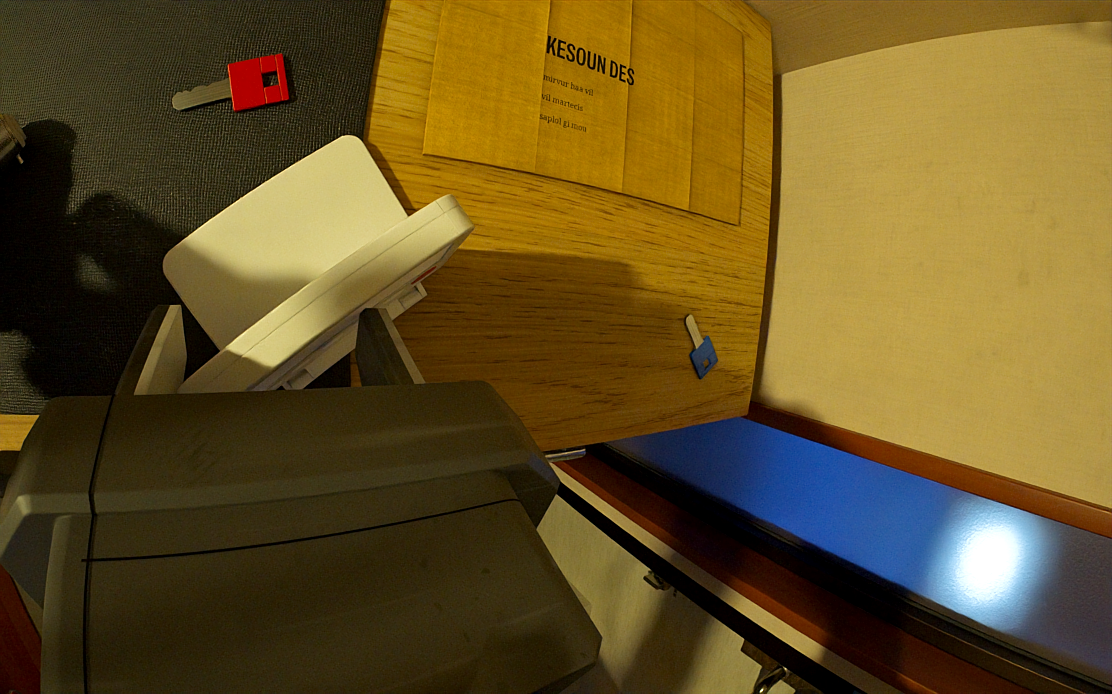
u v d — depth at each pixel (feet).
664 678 2.177
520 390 0.790
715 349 1.063
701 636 1.971
